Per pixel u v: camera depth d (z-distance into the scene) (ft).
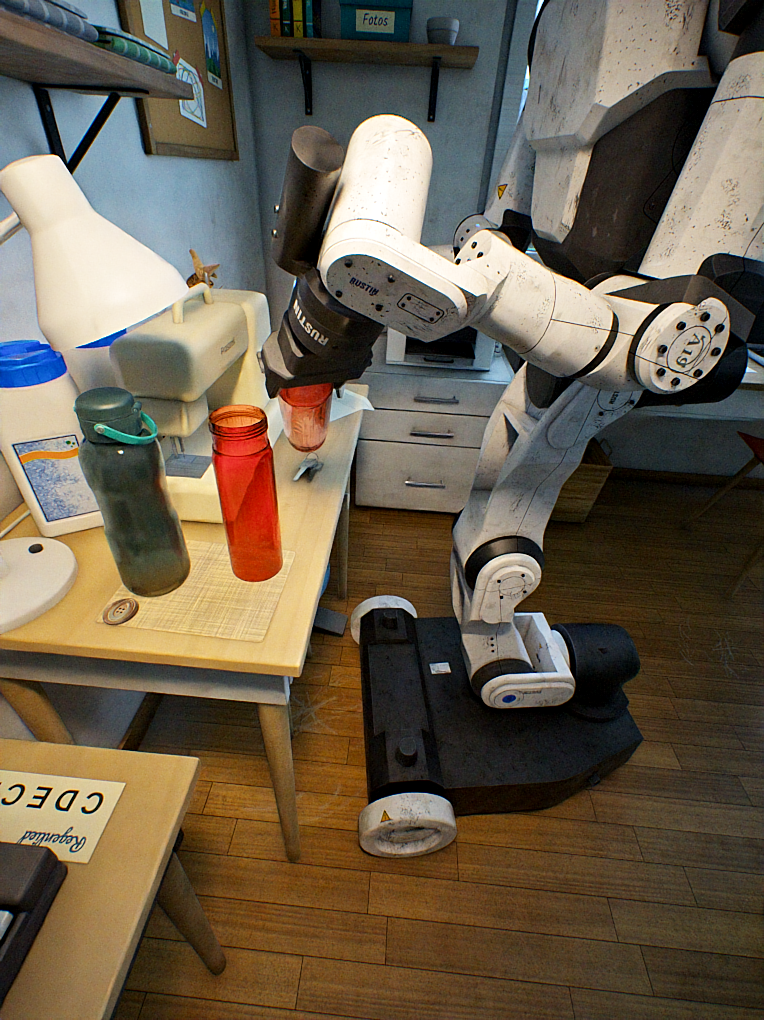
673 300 1.190
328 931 2.959
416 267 1.004
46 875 1.290
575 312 1.224
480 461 2.699
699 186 1.184
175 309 2.101
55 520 2.180
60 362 1.941
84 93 2.635
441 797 3.099
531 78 1.851
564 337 1.247
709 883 3.258
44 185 1.189
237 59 4.811
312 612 1.934
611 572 5.823
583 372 1.357
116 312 1.268
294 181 0.998
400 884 3.171
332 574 5.563
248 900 3.065
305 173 0.968
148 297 1.304
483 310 1.161
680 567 5.962
